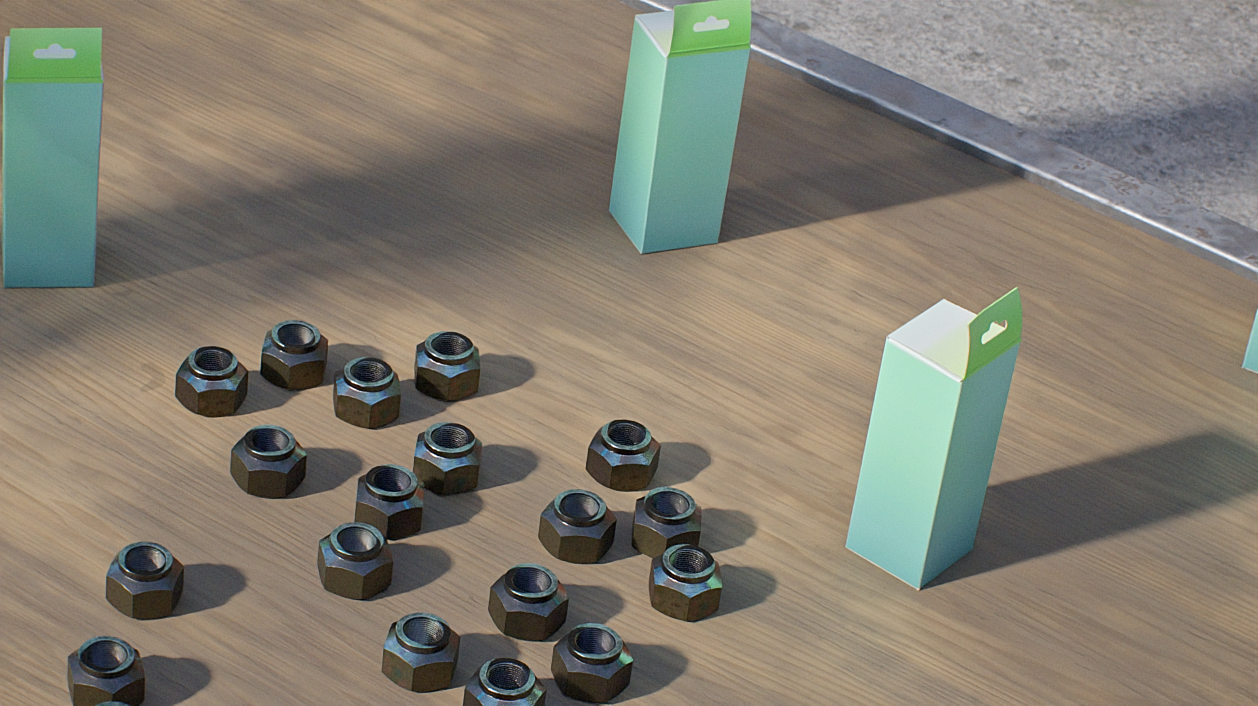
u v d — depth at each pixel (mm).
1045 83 3630
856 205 2351
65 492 1962
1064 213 2378
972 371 1901
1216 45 3760
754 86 2477
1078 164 2416
